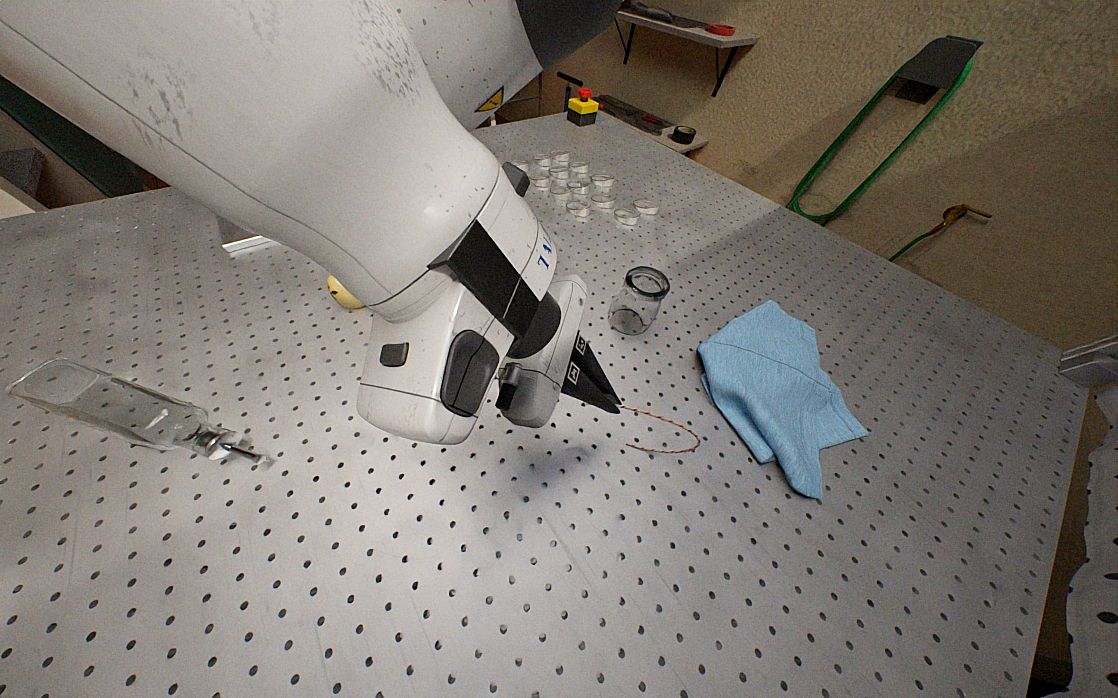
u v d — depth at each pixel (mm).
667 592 277
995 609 287
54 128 1290
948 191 1089
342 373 383
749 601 280
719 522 314
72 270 452
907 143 1109
